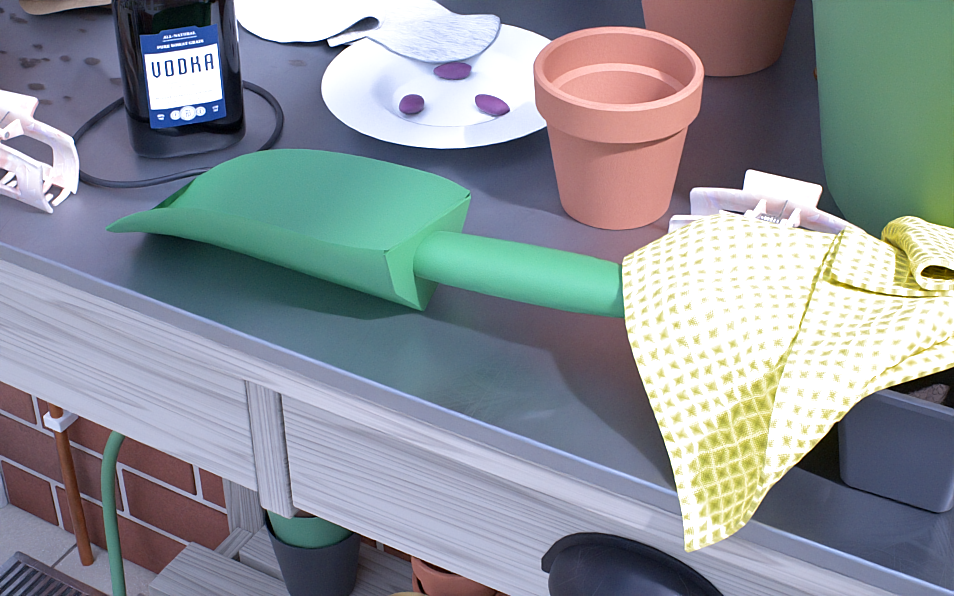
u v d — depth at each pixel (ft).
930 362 2.358
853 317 2.409
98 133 3.271
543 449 2.557
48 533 6.706
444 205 2.881
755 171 2.839
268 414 2.962
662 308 2.498
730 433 2.438
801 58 3.461
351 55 3.376
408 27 3.436
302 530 5.176
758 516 2.427
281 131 3.262
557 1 3.663
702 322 2.460
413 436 2.692
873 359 2.314
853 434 2.399
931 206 2.736
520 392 2.651
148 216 2.827
